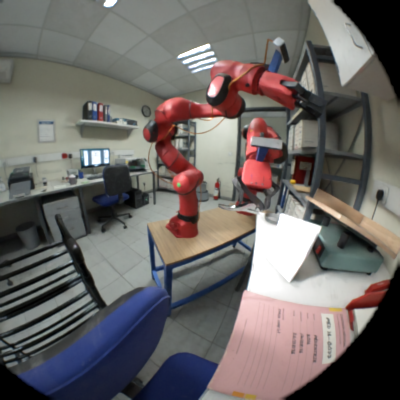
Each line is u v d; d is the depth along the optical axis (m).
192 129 3.058
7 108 0.899
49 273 0.244
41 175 1.467
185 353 0.238
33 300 0.154
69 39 0.890
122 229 1.746
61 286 0.219
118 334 0.067
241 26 0.815
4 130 0.942
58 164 1.656
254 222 0.809
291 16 0.402
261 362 0.075
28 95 1.081
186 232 0.694
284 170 1.246
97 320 0.077
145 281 0.954
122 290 0.847
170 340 0.492
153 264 0.927
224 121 2.542
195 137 3.006
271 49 1.020
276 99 0.252
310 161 0.916
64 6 0.417
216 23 0.858
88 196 2.137
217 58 1.510
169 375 0.160
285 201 1.120
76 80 1.567
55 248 1.188
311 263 0.263
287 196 1.084
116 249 1.336
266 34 0.806
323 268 0.219
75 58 1.279
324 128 0.408
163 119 0.573
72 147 1.794
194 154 3.110
